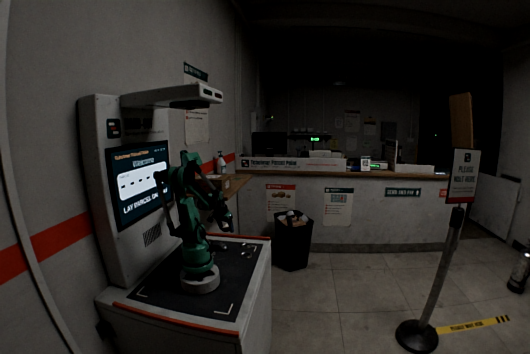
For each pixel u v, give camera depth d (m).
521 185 2.005
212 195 0.798
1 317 0.301
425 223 2.241
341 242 2.422
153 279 0.770
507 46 1.952
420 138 6.074
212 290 0.731
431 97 5.941
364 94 4.085
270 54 4.154
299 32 3.230
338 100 4.186
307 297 1.768
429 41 2.916
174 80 1.136
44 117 0.457
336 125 4.298
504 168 2.321
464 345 1.050
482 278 1.667
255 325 0.753
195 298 0.692
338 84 4.099
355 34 3.141
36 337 0.380
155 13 0.873
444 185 2.119
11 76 0.339
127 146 0.706
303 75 4.152
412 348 1.119
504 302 1.296
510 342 0.935
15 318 0.336
